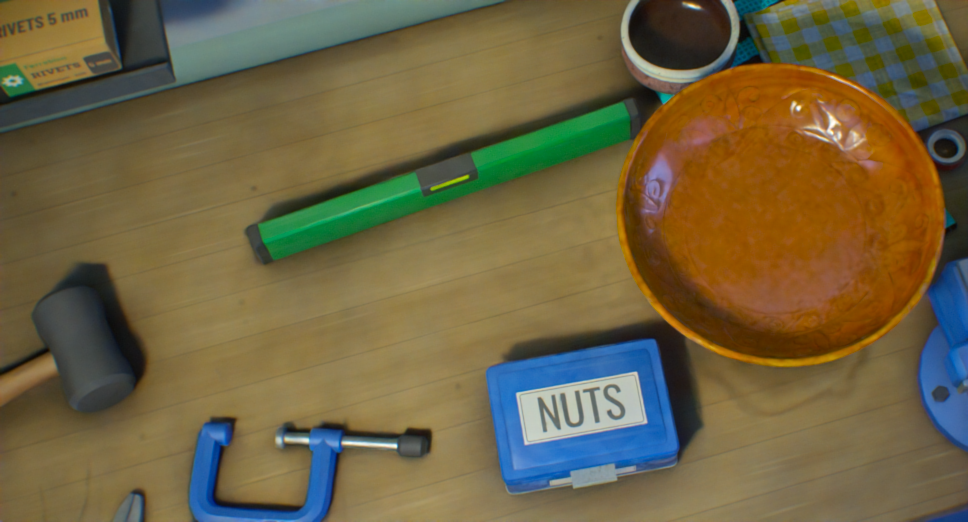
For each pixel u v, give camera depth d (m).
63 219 1.534
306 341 1.480
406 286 1.498
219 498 1.427
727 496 1.414
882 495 1.411
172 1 1.415
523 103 1.567
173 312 1.495
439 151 1.550
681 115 1.430
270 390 1.464
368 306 1.492
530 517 1.412
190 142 1.561
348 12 1.552
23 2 1.259
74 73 1.272
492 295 1.492
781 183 1.443
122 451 1.446
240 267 1.510
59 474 1.440
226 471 1.436
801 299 1.403
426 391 1.459
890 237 1.413
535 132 1.499
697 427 1.439
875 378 1.451
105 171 1.552
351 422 1.450
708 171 1.448
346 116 1.567
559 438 1.382
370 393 1.460
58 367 1.430
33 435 1.454
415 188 1.481
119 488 1.433
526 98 1.569
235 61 1.576
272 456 1.440
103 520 1.423
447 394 1.457
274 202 1.535
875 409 1.440
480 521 1.412
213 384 1.467
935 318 1.471
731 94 1.440
